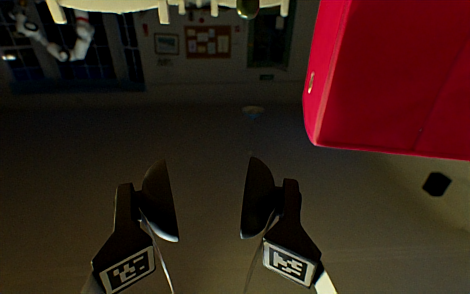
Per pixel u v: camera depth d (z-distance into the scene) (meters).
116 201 0.104
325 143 0.393
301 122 4.742
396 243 2.357
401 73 0.323
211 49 4.974
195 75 5.240
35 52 5.204
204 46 4.940
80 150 3.874
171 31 4.769
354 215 2.704
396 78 0.326
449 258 2.272
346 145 0.386
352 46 0.318
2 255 2.260
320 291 0.088
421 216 2.696
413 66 0.316
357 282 2.068
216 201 2.896
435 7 0.285
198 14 4.650
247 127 4.558
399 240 2.386
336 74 0.339
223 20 4.731
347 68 0.333
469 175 2.446
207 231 2.522
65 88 5.564
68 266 2.157
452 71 0.312
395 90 0.334
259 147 3.945
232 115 5.027
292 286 2.037
